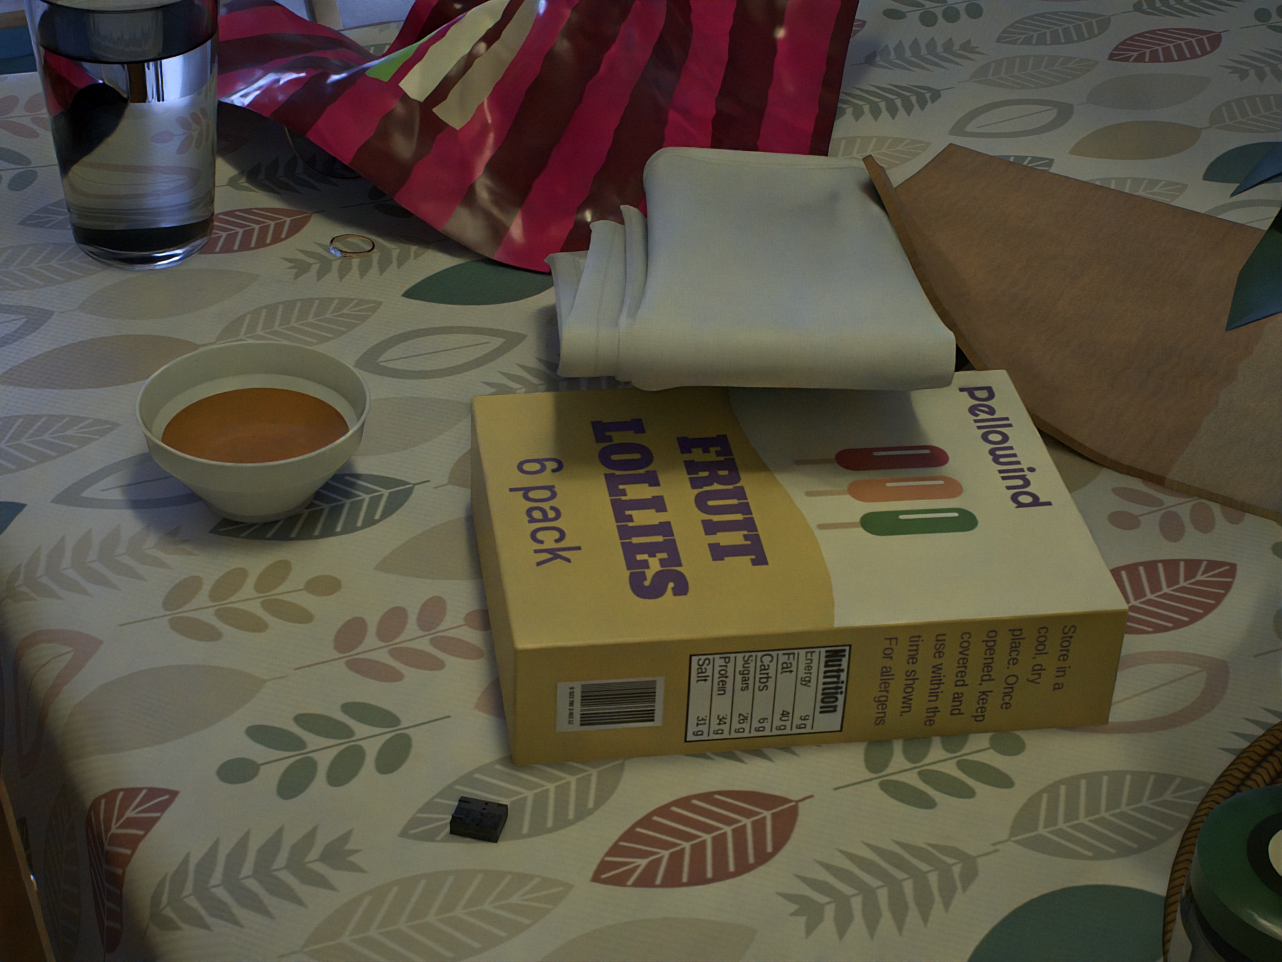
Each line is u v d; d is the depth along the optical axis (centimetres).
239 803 76.1
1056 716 80.8
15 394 95.0
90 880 78.7
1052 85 122.7
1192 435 95.5
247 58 114.6
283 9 118.6
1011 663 79.1
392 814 76.1
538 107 105.8
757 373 81.2
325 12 254.6
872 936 72.7
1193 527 91.0
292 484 86.0
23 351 97.8
